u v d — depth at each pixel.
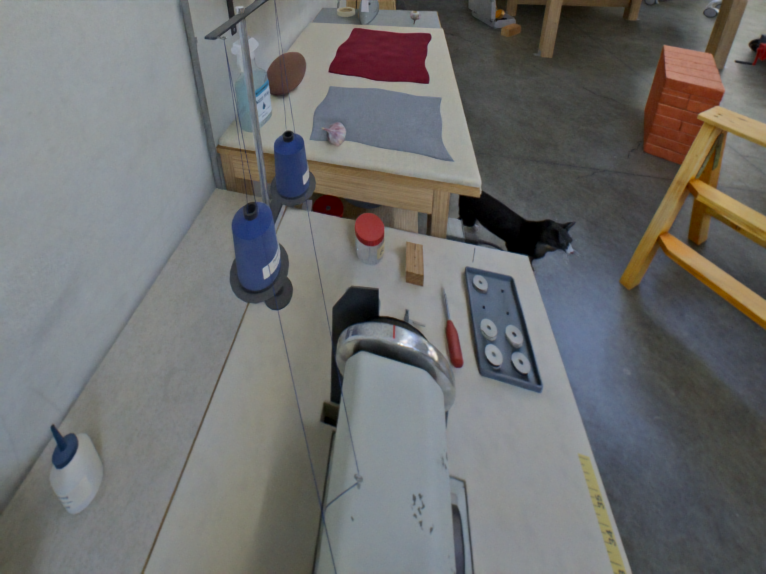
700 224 1.341
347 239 0.743
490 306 0.607
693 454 0.887
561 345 1.112
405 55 1.292
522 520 0.401
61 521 0.418
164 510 0.421
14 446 0.446
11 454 0.443
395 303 0.622
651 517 0.803
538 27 3.639
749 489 0.832
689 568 0.741
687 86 1.689
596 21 3.712
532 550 0.383
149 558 0.395
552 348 0.549
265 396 0.514
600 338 1.123
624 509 0.815
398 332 0.368
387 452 0.292
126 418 0.499
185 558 0.390
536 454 0.447
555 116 2.218
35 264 0.466
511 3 3.963
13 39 0.432
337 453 0.304
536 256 1.237
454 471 0.438
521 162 1.862
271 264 0.477
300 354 0.559
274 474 0.443
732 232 1.434
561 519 0.401
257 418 0.492
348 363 0.363
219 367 0.549
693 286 1.252
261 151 0.539
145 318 0.620
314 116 0.954
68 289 0.513
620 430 0.933
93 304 0.556
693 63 1.852
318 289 0.651
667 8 3.973
